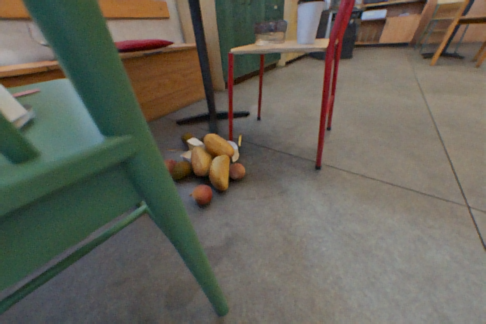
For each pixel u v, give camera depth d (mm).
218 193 677
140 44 1108
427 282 405
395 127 983
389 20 3478
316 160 729
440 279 407
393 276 419
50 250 129
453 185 625
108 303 417
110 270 477
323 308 381
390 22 3485
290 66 2716
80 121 160
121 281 453
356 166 744
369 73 2005
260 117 1194
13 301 263
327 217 559
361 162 763
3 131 96
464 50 2726
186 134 932
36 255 124
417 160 746
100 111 118
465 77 1623
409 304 376
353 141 900
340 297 394
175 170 725
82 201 134
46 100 234
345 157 799
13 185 97
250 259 474
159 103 1331
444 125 961
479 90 1338
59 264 298
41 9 83
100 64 103
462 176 656
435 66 2042
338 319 365
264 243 506
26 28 986
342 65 2484
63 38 91
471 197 580
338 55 788
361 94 1459
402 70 2005
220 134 1070
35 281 279
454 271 418
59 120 166
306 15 588
